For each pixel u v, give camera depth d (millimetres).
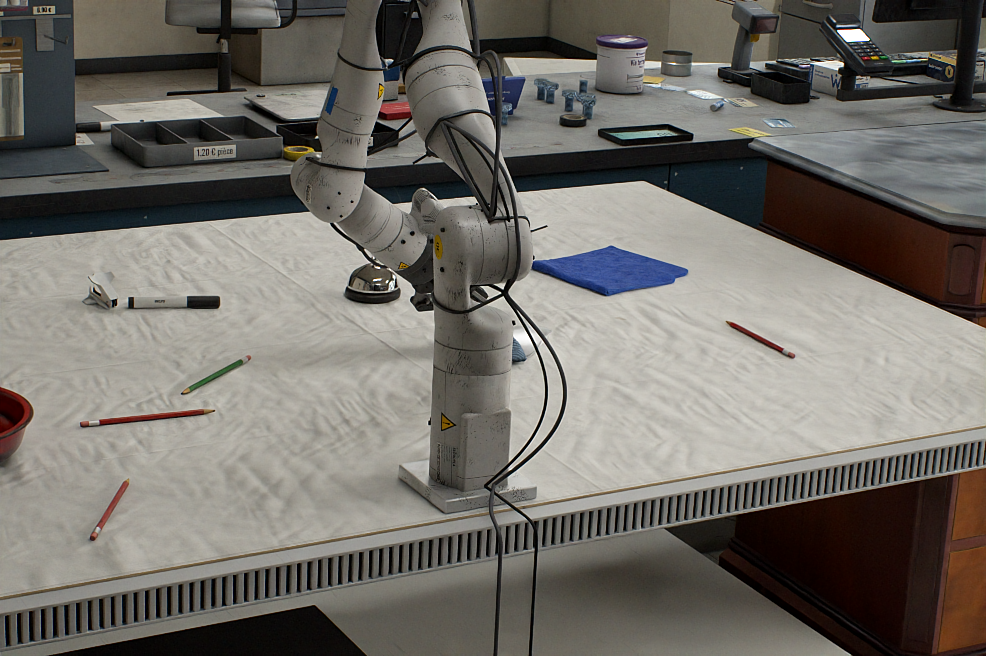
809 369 2976
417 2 2611
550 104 4443
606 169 4100
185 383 2801
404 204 3750
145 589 2205
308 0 8961
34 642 2160
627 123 4297
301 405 2741
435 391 2439
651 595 3763
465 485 2438
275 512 2402
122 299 3141
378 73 2637
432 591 3737
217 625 3086
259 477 2500
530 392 2830
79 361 2866
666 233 3643
